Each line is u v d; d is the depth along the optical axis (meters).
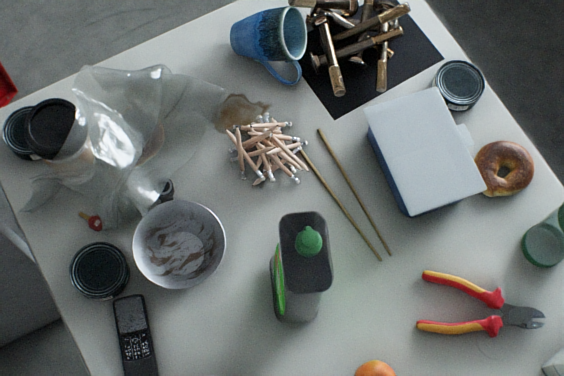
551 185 1.125
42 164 1.089
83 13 2.053
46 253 1.038
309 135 1.132
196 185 1.091
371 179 1.111
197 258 1.045
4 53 1.991
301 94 1.159
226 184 1.094
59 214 1.061
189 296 1.028
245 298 1.031
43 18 2.040
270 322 1.021
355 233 1.077
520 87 2.046
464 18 2.123
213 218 1.017
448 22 2.114
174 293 1.028
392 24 1.180
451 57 1.202
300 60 1.182
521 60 2.081
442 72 1.155
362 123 1.146
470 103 1.134
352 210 1.090
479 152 1.118
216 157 1.109
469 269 1.066
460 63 1.163
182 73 1.160
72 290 1.021
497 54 2.083
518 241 1.087
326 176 1.108
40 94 1.132
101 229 1.055
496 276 1.065
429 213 1.096
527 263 1.075
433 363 1.012
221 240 1.010
